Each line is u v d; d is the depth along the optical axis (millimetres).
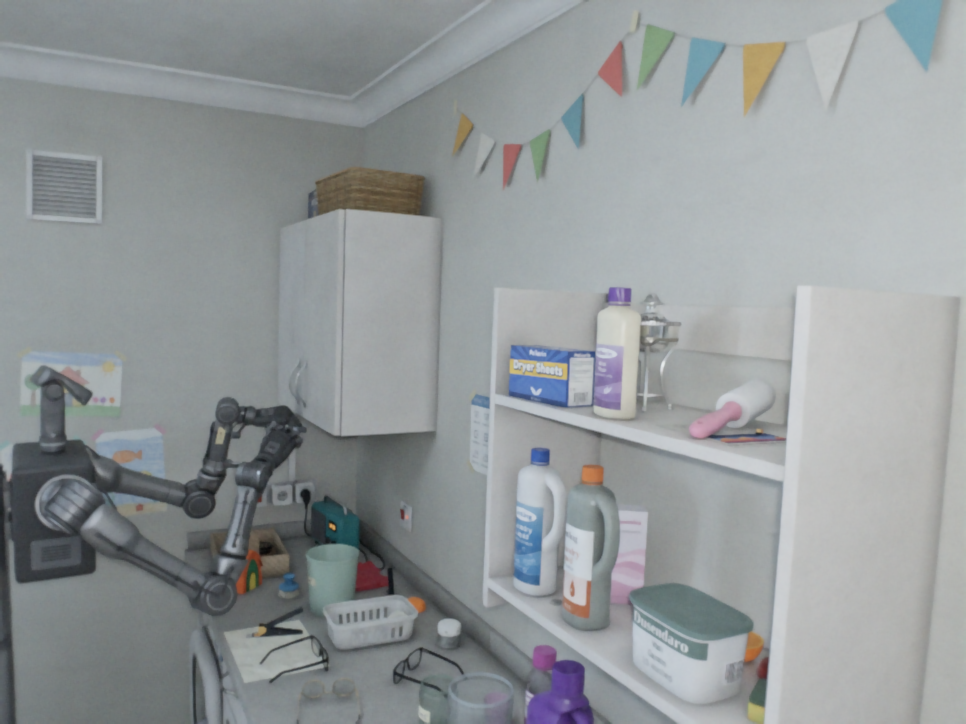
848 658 850
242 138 2615
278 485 2751
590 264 1575
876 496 847
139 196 2469
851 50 1029
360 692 1711
